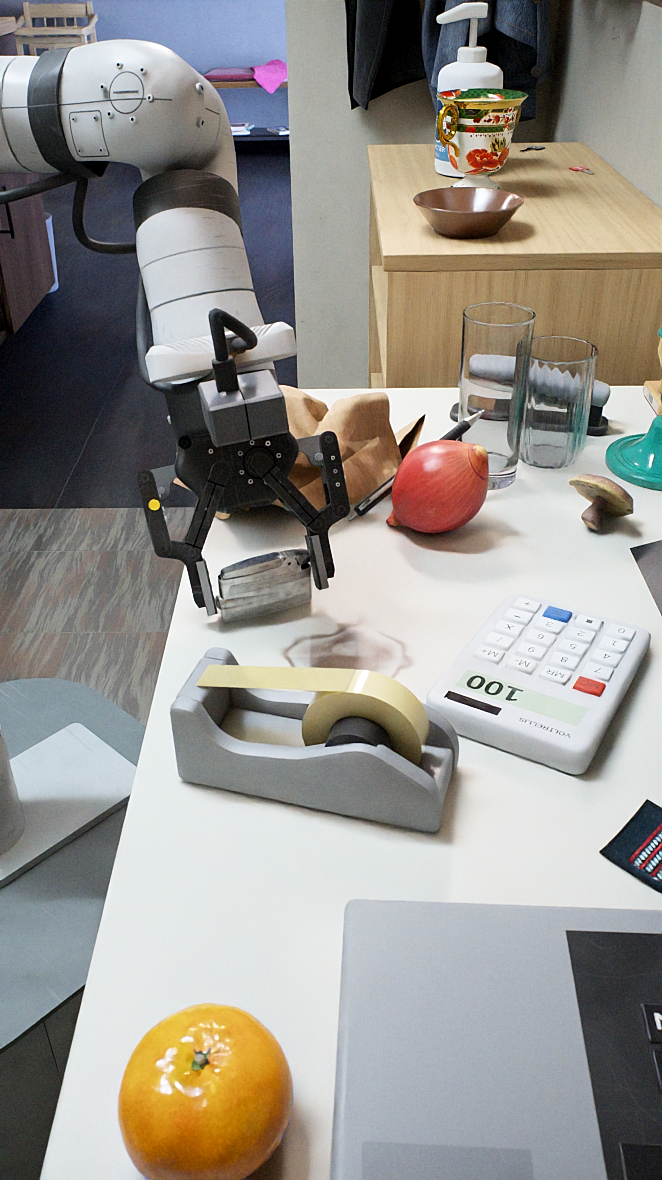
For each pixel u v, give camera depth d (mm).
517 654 623
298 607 698
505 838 519
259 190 5109
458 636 667
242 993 445
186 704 525
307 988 447
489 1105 385
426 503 737
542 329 1057
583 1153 370
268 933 471
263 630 675
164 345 585
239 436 532
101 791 1120
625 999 422
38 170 657
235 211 639
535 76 1596
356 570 737
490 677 601
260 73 5475
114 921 478
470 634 669
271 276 3837
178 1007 439
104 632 1898
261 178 5356
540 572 732
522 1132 376
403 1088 391
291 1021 433
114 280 3818
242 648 659
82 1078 413
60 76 605
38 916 990
